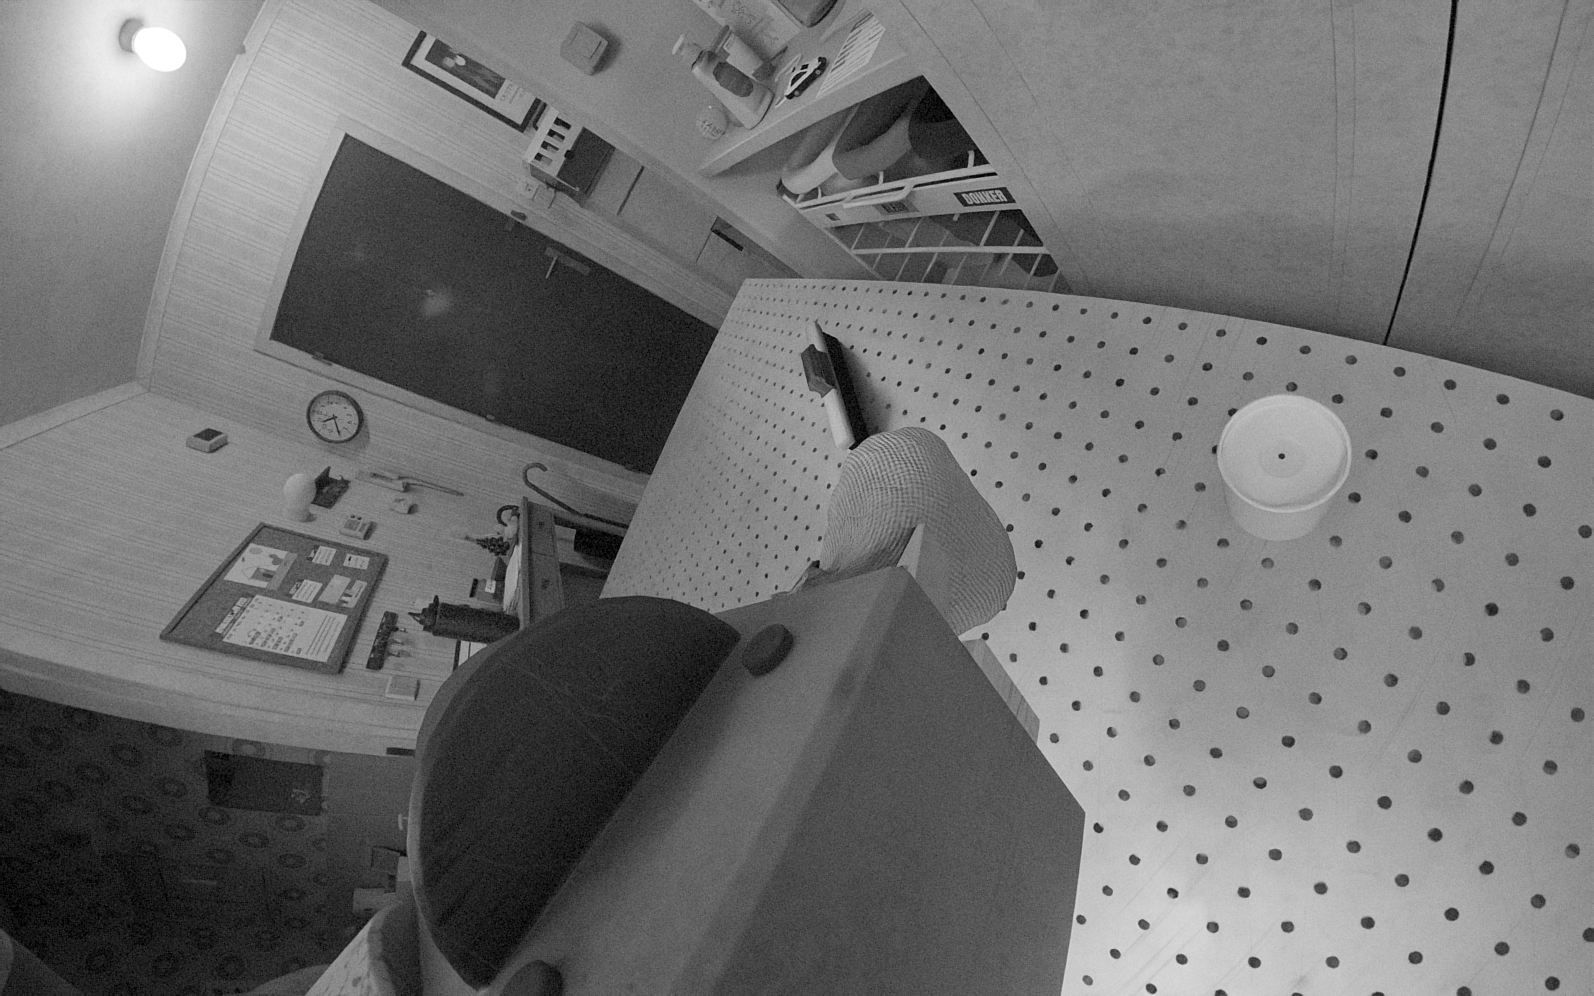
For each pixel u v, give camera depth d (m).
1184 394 0.254
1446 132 0.155
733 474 0.638
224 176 1.120
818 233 1.153
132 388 1.094
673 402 2.569
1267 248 0.343
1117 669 0.240
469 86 1.502
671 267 2.288
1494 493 0.125
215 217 1.151
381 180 1.471
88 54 0.460
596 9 0.707
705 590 0.602
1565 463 0.103
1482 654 0.116
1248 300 0.422
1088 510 0.282
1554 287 0.161
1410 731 0.129
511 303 1.950
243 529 1.059
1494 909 0.080
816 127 0.958
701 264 2.089
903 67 0.409
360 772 1.198
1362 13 0.140
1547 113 0.102
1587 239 0.124
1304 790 0.154
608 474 2.513
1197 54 0.229
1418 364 0.159
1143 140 0.326
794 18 0.721
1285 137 0.240
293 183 1.283
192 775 0.868
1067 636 0.268
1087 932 0.196
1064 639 0.268
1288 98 0.214
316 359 1.546
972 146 0.562
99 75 0.519
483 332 1.927
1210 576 0.218
